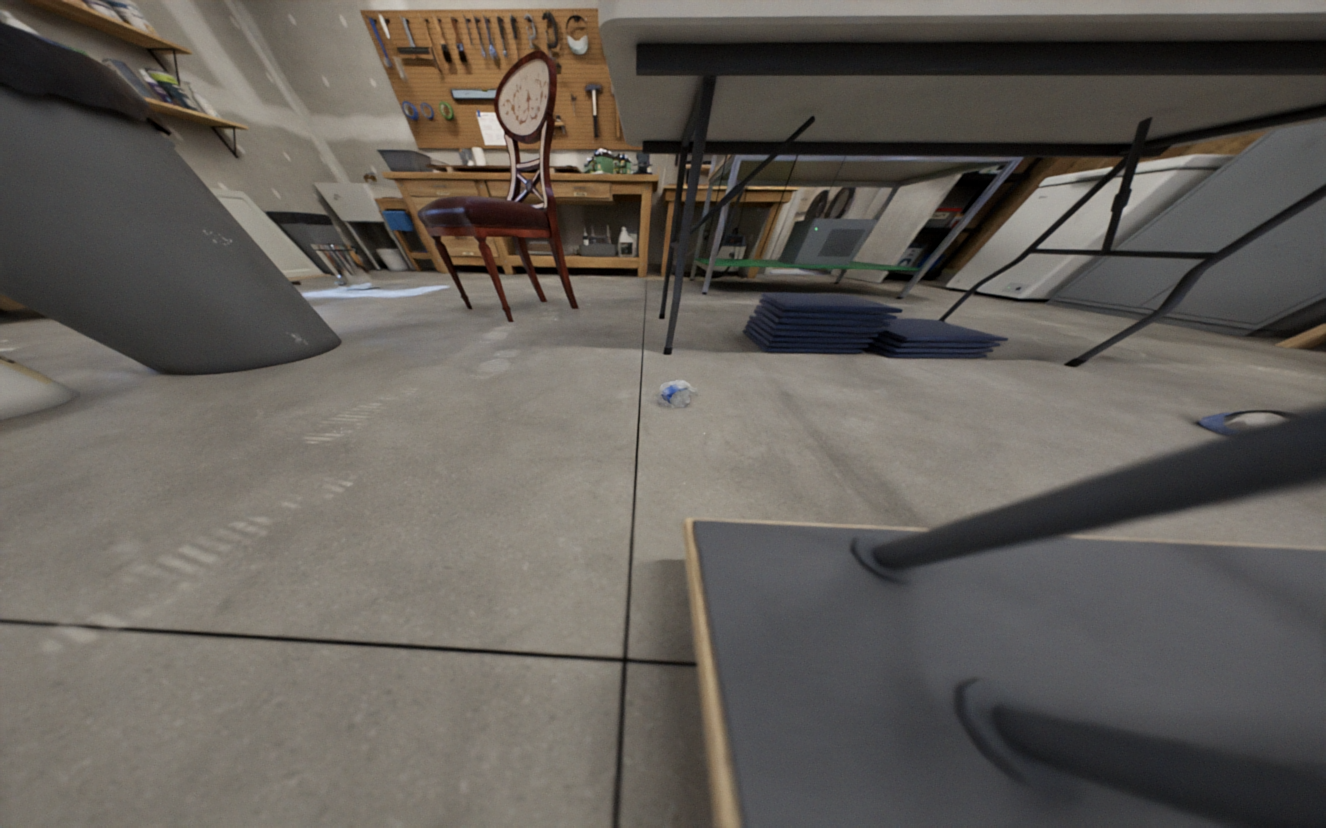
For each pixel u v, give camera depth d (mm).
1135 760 102
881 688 154
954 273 2798
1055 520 125
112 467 453
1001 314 1569
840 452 513
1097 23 383
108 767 200
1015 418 623
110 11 1474
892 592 197
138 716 221
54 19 1407
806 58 440
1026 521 134
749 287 2350
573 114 2321
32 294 553
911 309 1653
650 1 382
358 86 2266
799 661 163
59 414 581
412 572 319
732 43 434
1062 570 212
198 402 630
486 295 1844
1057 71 442
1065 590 199
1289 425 82
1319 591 201
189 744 209
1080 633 177
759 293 2083
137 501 397
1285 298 1157
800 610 186
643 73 466
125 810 185
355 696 232
